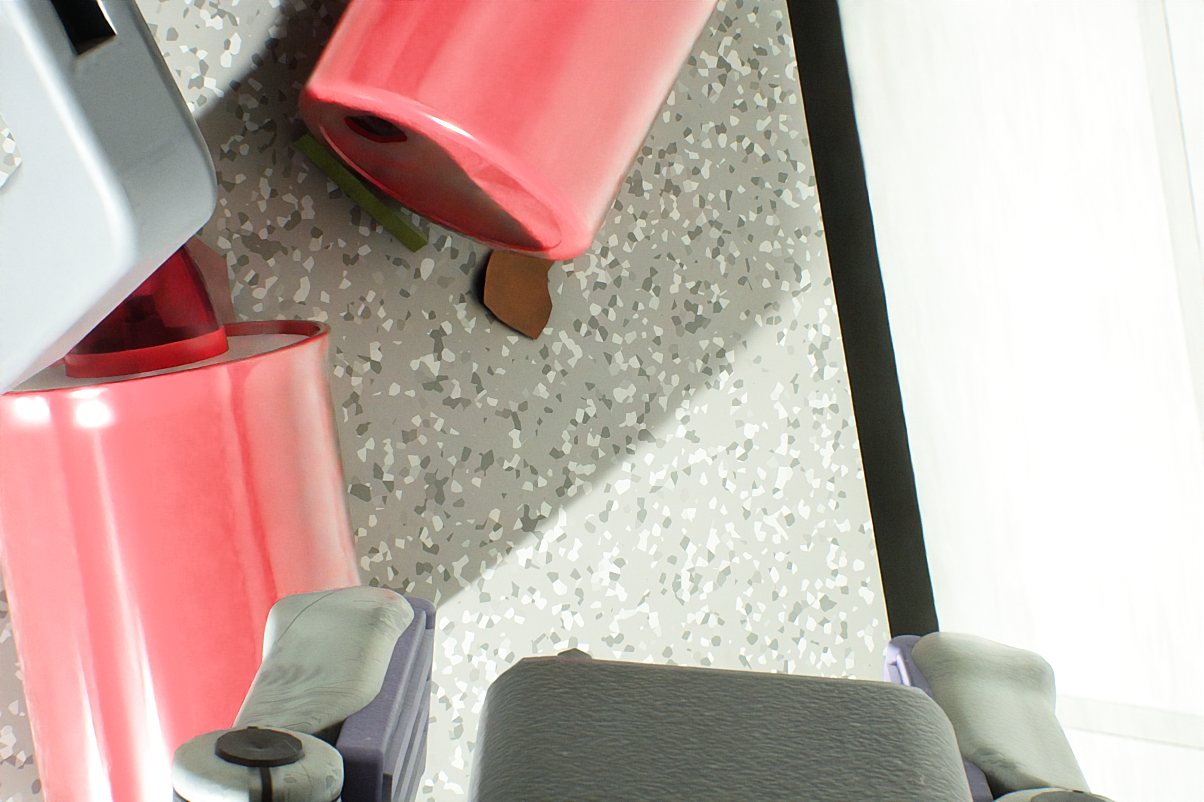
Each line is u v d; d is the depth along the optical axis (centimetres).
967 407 69.3
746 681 14.9
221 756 21.3
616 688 14.7
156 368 54.5
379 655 23.7
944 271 68.9
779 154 68.1
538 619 64.7
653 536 66.4
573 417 65.1
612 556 65.8
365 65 57.2
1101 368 65.4
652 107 59.2
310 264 61.5
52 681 54.5
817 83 71.0
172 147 37.9
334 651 23.6
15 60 37.3
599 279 65.4
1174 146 62.2
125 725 53.8
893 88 68.9
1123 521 65.9
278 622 24.5
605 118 57.8
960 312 68.7
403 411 62.8
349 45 57.9
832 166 71.3
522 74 56.8
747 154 67.6
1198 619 64.7
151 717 53.7
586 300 65.3
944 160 68.0
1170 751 66.3
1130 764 67.5
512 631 64.4
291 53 61.2
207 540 53.3
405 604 24.9
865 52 69.4
